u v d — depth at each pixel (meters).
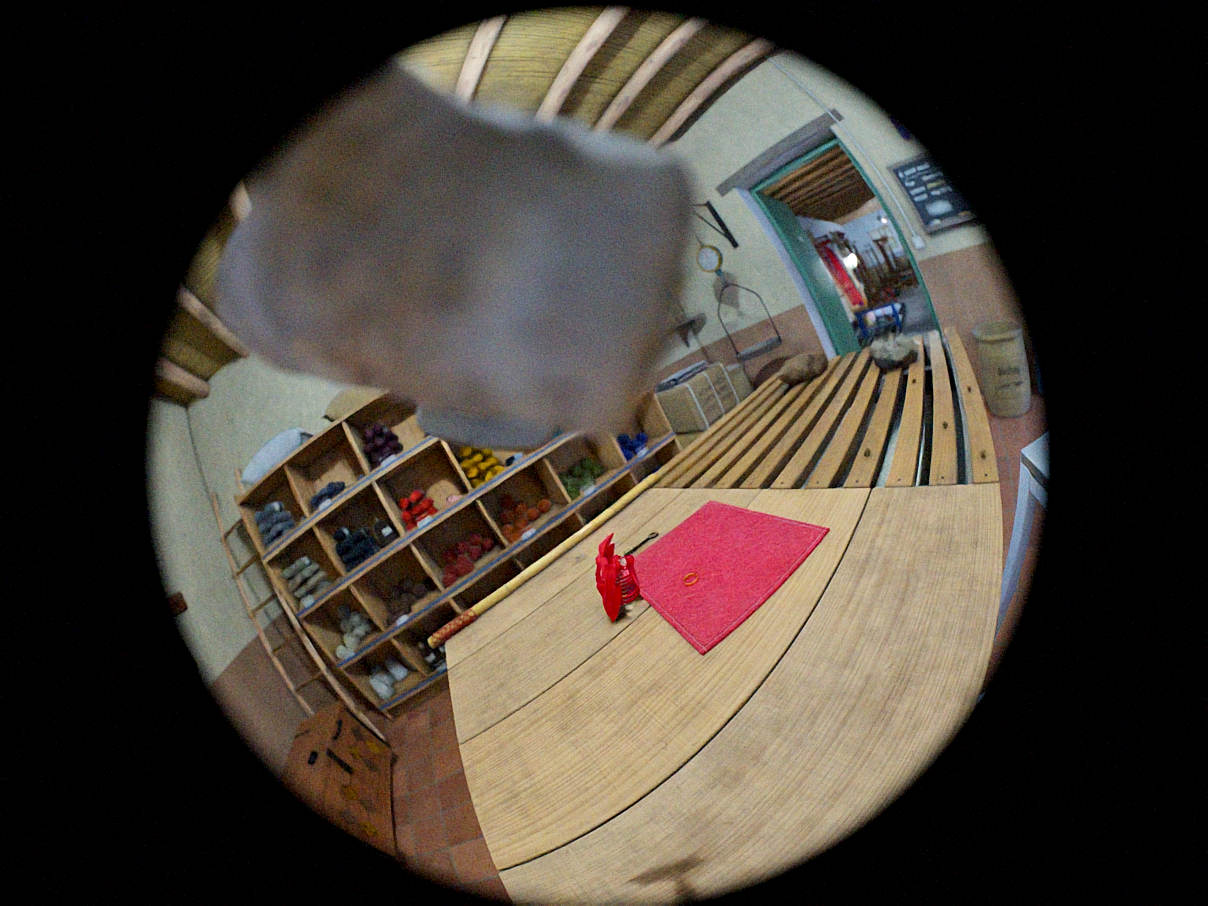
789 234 2.155
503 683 0.390
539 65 0.772
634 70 0.964
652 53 0.785
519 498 2.297
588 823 0.150
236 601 1.042
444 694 1.596
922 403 0.407
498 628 0.551
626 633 0.390
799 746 0.143
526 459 1.960
